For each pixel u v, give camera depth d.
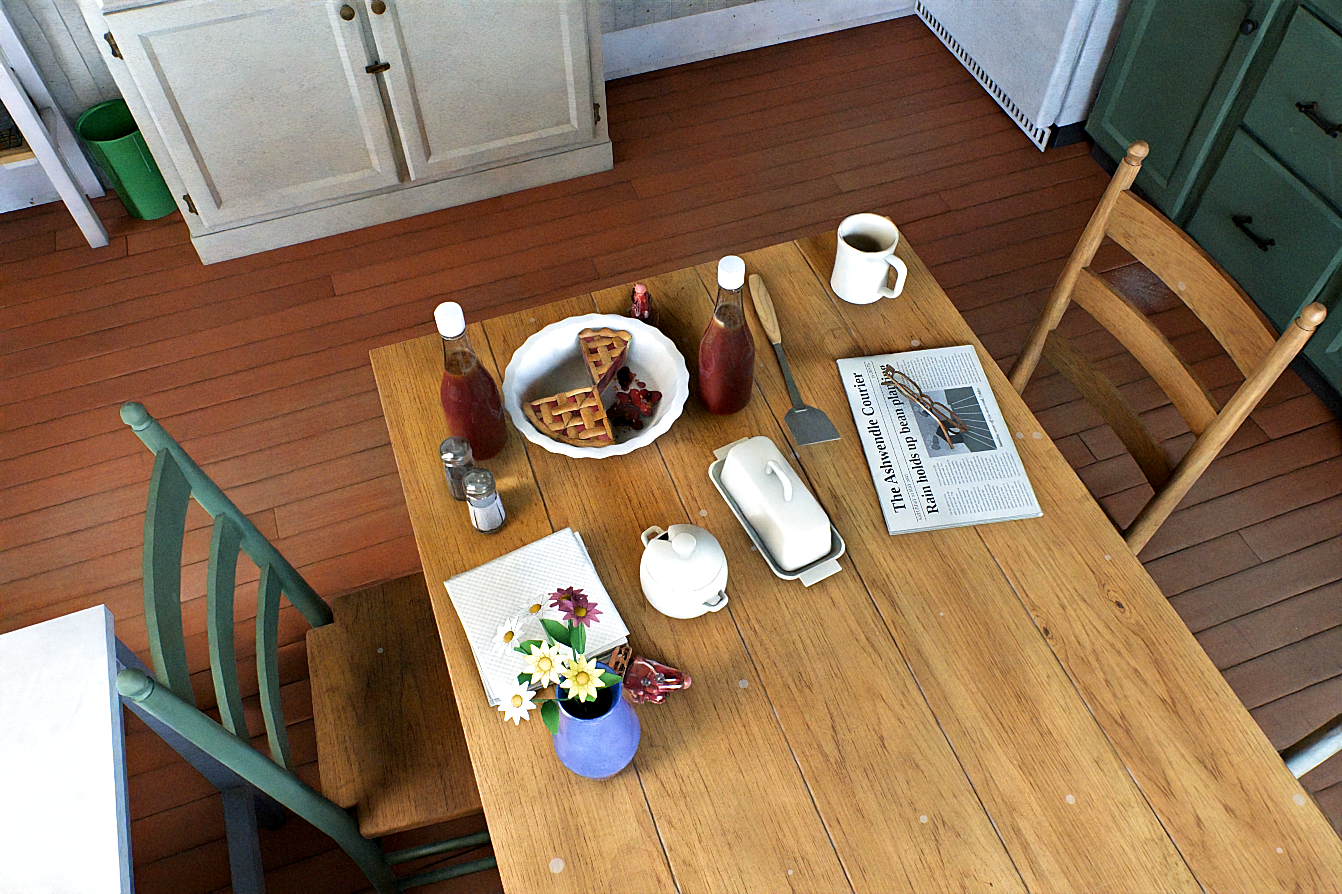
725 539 1.241
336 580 2.077
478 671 1.142
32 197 2.748
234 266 2.614
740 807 1.052
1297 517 2.154
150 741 1.881
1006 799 1.055
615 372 1.383
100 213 2.737
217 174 2.427
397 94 2.420
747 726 1.103
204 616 2.031
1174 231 1.364
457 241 2.664
